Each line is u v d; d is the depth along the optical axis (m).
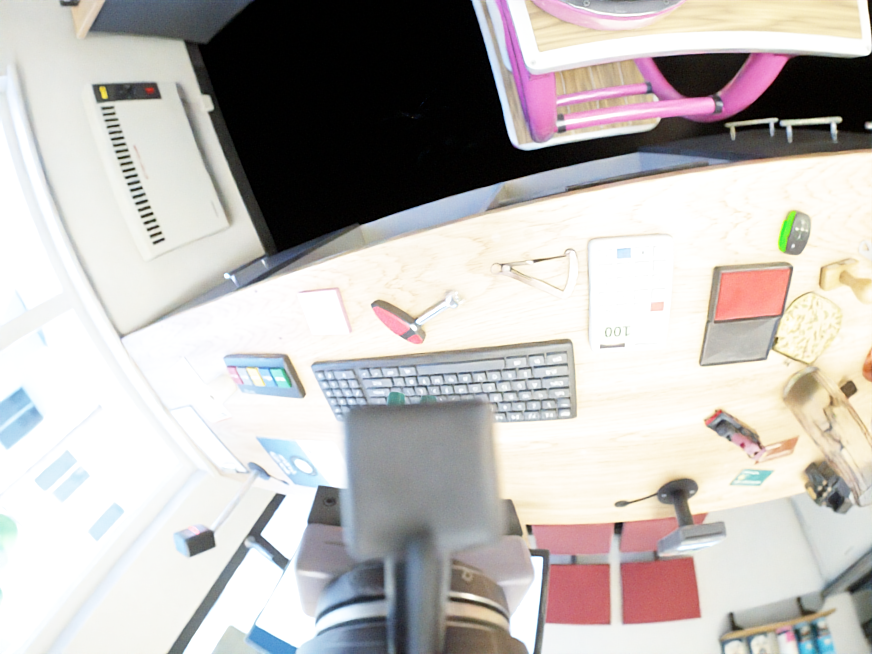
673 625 1.046
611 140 0.989
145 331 0.756
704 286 0.318
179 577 0.848
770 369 0.328
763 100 0.704
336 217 1.466
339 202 1.424
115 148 0.806
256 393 0.656
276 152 1.379
